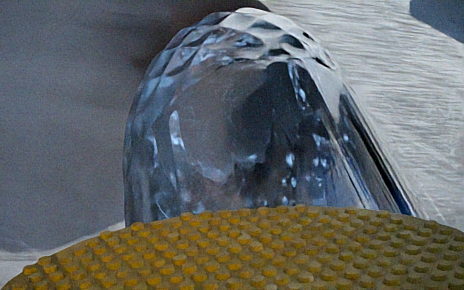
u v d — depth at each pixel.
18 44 0.247
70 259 0.166
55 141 0.272
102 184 0.289
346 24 0.277
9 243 0.293
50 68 0.255
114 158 0.284
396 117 0.310
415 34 0.288
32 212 0.288
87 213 0.295
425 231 0.164
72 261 0.166
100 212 0.297
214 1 0.257
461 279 0.143
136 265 0.161
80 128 0.272
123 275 0.156
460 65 0.303
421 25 0.286
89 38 0.253
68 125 0.270
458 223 0.359
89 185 0.288
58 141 0.273
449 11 0.286
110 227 0.302
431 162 0.330
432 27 0.288
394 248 0.157
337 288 0.144
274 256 0.161
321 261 0.156
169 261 0.162
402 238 0.164
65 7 0.244
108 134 0.277
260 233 0.173
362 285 0.144
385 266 0.152
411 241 0.162
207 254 0.165
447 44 0.295
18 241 0.294
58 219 0.293
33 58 0.251
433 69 0.300
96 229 0.301
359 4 0.273
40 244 0.298
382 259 0.153
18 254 0.298
